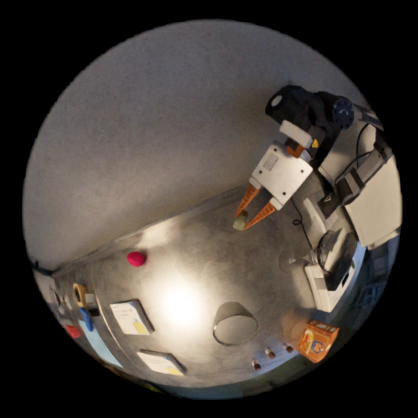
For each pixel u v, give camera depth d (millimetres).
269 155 158
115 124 85
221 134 188
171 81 72
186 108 121
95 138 77
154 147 155
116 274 228
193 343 139
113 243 219
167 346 124
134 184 193
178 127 145
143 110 94
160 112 110
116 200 195
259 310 183
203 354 115
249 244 269
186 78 75
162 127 132
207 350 125
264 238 274
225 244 274
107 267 234
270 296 199
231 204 326
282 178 154
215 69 70
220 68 69
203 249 270
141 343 110
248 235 281
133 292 207
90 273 209
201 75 76
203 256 262
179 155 193
